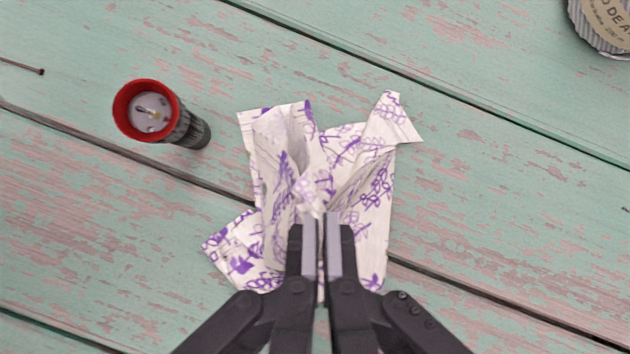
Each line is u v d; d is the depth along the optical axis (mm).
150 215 347
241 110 355
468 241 364
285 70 358
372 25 364
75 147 345
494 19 372
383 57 364
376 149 344
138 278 345
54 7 347
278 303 141
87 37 348
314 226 172
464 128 367
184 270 348
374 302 147
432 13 368
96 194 345
